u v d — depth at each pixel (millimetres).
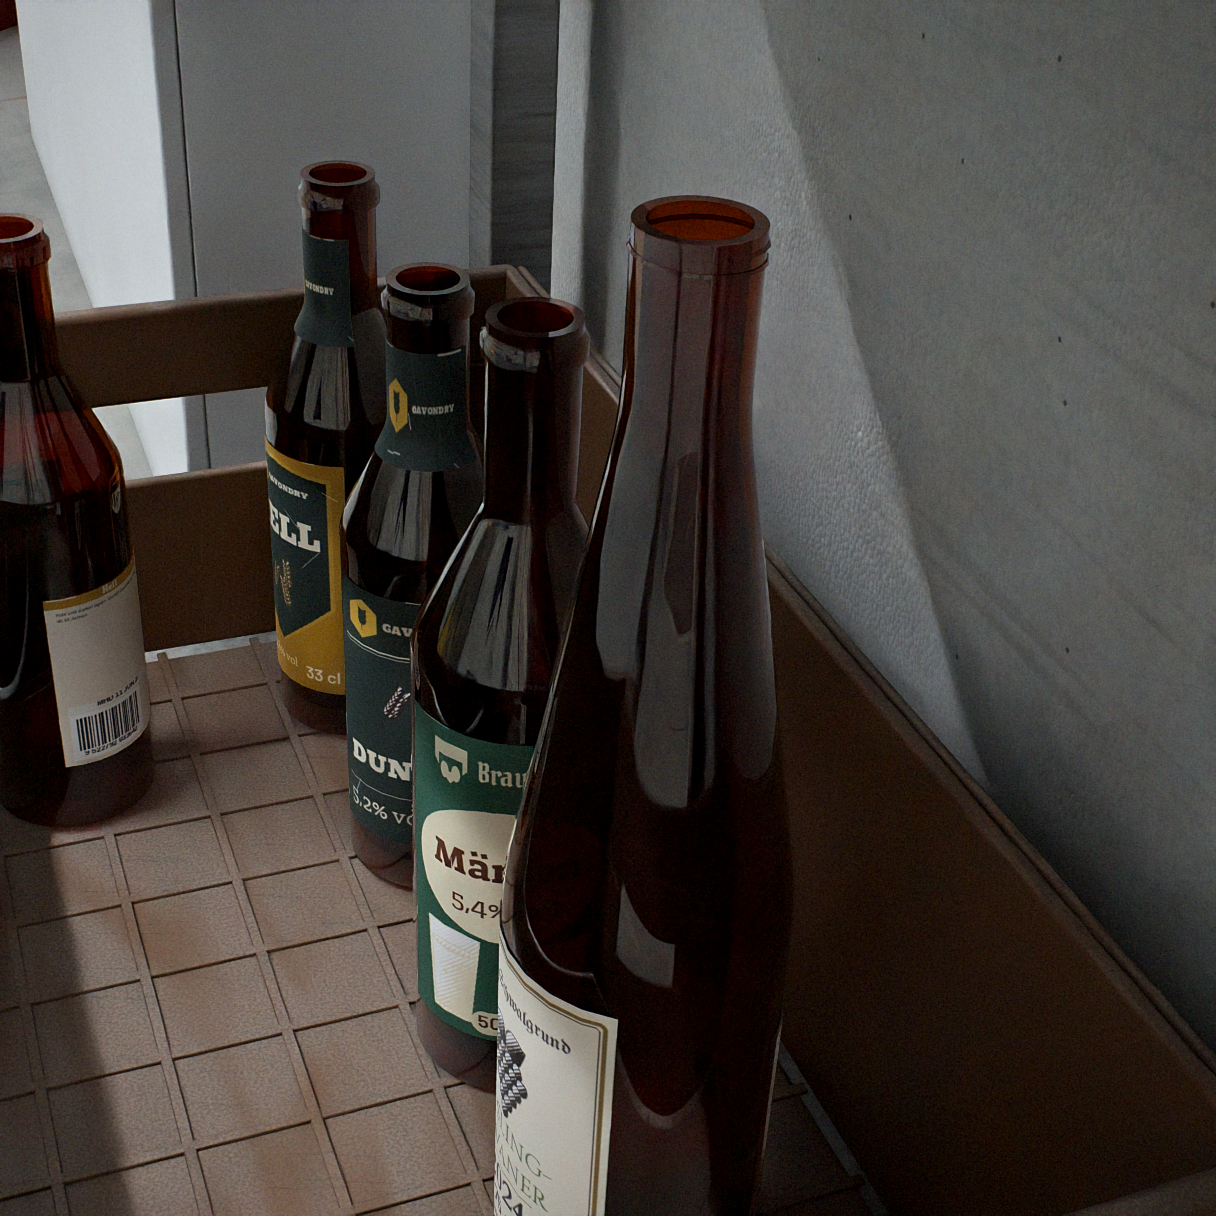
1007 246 523
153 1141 581
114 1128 585
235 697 781
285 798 724
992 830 476
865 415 618
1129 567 492
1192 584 468
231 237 903
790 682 572
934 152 551
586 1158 471
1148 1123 427
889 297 590
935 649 598
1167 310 460
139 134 929
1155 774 496
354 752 664
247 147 882
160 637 800
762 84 651
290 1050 614
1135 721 501
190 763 742
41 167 1552
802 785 576
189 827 709
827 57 604
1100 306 486
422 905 579
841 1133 591
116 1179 568
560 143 855
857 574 642
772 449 691
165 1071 604
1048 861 554
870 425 616
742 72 664
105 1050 612
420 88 897
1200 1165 410
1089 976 440
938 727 604
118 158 1030
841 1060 582
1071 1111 458
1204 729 473
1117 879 521
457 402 598
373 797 665
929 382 575
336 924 668
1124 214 471
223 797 725
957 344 556
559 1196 483
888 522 614
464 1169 577
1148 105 455
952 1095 515
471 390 793
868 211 594
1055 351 509
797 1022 610
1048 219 502
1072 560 517
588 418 704
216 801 723
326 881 687
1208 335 447
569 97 834
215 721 766
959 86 533
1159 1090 421
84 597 652
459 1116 595
